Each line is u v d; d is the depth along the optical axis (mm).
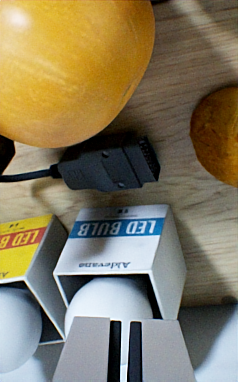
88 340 125
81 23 366
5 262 554
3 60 370
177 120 508
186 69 482
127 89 417
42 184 569
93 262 519
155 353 122
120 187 526
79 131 401
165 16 462
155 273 506
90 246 534
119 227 544
